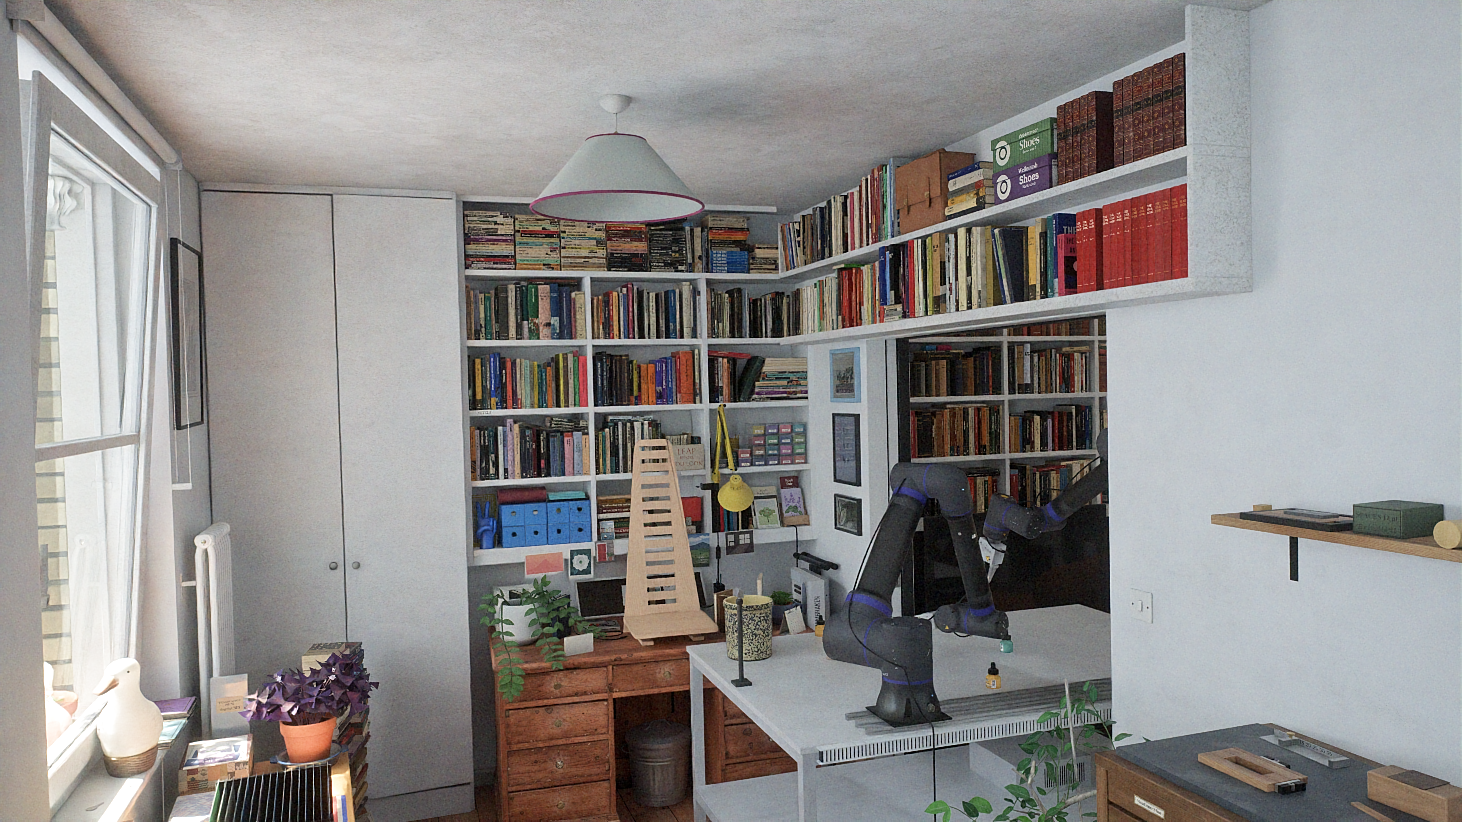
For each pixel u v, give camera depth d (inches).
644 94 118.65
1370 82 84.64
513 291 180.03
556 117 127.69
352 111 122.80
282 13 90.99
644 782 175.52
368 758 168.18
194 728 143.47
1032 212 124.82
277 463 163.88
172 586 134.11
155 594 133.48
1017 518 152.01
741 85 116.03
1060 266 113.54
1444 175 78.98
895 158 150.31
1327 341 89.30
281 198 163.42
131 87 111.35
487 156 147.82
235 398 161.71
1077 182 109.96
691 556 190.23
